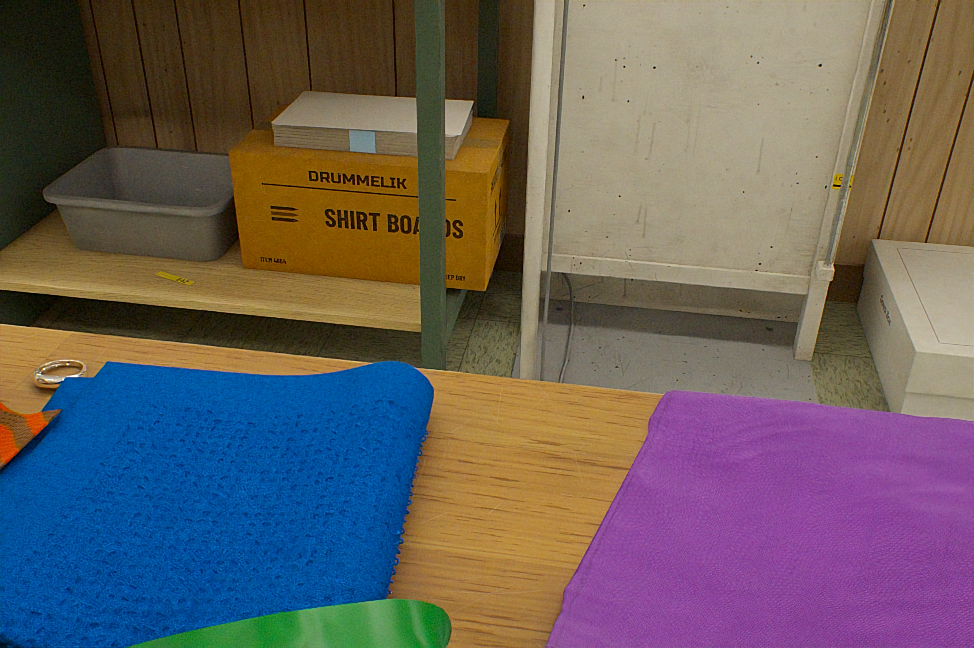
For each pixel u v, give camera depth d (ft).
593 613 0.962
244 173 6.135
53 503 1.058
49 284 6.258
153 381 1.255
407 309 6.073
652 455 1.202
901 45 6.619
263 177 6.130
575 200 6.551
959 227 7.185
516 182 7.561
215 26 7.321
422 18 4.860
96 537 1.020
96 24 7.468
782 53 5.863
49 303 7.273
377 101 6.480
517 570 1.041
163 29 7.400
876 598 1.003
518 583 1.025
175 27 7.376
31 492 1.070
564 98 6.211
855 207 7.232
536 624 0.978
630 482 1.158
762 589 1.015
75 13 7.257
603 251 6.709
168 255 6.572
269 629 0.680
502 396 1.316
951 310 6.324
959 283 6.644
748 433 1.218
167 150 7.140
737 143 6.180
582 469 1.187
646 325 7.202
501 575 1.034
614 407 1.299
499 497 1.140
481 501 1.133
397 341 6.982
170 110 7.729
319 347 6.893
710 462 1.184
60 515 1.045
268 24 7.247
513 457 1.204
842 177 6.050
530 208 5.205
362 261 6.321
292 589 0.933
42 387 1.302
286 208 6.218
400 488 1.079
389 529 1.025
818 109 5.995
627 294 7.380
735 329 7.177
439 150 5.201
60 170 7.248
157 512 1.054
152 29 7.414
